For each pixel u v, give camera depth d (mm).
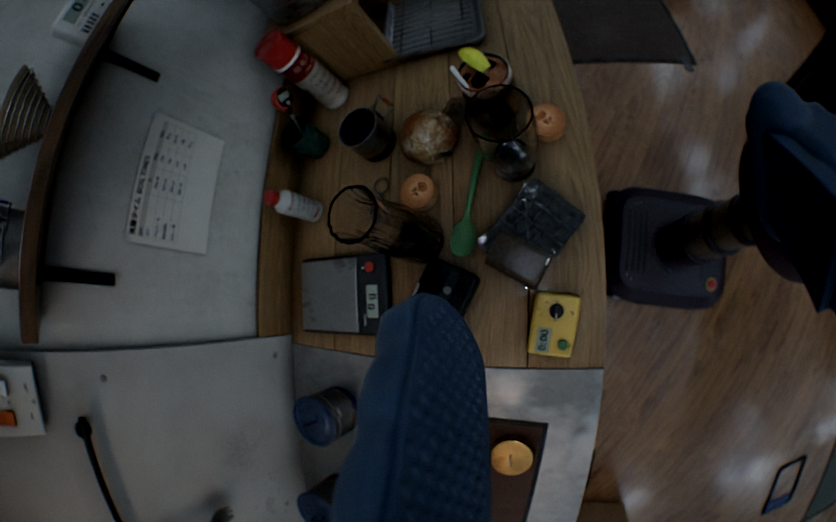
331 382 561
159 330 351
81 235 239
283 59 453
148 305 338
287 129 580
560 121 426
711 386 857
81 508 123
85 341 232
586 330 405
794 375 631
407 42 581
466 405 72
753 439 682
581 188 428
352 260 539
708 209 545
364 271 532
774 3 605
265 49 424
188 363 381
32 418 108
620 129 1139
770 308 765
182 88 373
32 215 109
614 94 1155
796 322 674
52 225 195
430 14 554
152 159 341
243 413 464
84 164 235
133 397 279
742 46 820
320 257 600
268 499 460
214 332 449
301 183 646
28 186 154
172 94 358
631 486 920
